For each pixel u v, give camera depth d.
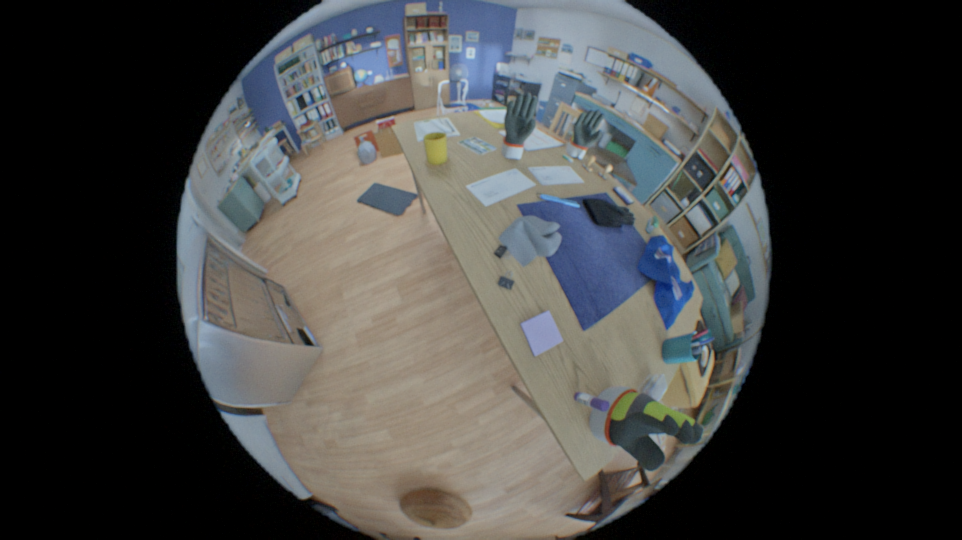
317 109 1.786
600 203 0.464
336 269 1.113
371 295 1.045
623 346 0.292
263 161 1.254
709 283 0.840
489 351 0.929
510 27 1.775
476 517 0.326
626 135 1.704
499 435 0.688
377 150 1.909
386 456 0.562
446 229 0.419
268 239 1.204
